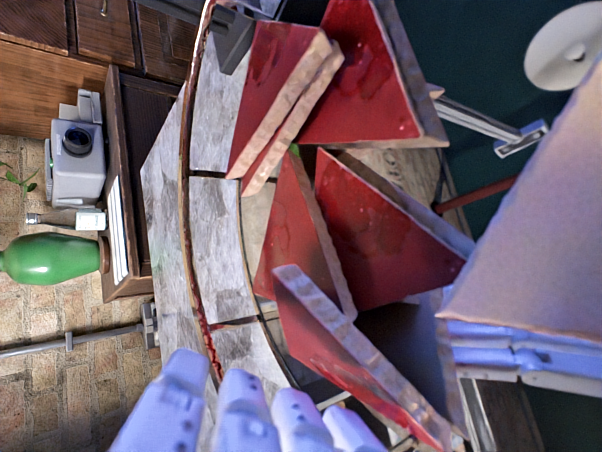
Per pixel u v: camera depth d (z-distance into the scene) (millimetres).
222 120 307
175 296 428
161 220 468
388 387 127
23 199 913
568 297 87
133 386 1032
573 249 87
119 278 754
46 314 959
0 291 917
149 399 72
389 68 137
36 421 882
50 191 844
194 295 225
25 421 872
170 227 437
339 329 127
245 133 174
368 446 96
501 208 99
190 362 102
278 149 176
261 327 246
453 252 118
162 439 62
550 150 91
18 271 759
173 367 93
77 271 838
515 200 96
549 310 89
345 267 159
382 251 142
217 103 314
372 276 147
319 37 123
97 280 1060
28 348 897
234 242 295
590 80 86
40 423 885
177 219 414
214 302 332
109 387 997
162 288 473
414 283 130
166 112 881
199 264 361
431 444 129
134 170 783
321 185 171
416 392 131
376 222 144
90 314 1024
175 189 417
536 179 93
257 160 184
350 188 156
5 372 875
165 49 951
